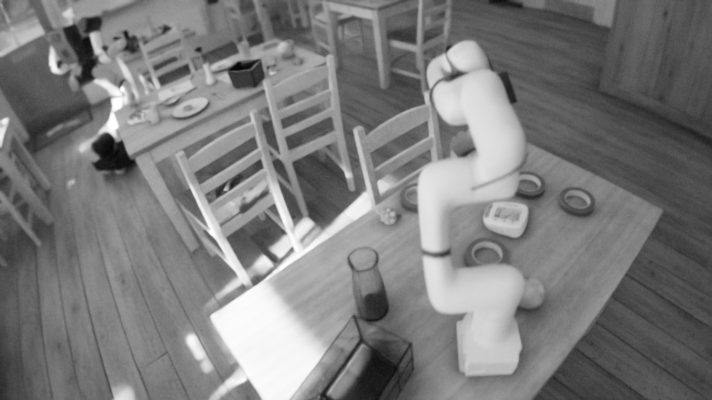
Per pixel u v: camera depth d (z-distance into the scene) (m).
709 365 1.275
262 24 4.692
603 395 1.313
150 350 1.730
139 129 1.886
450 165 0.646
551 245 1.027
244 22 5.109
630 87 2.769
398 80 3.511
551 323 0.855
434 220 0.642
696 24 2.096
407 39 3.069
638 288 1.640
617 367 1.386
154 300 1.966
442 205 0.641
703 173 2.130
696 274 1.618
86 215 2.619
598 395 1.319
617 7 2.508
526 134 2.669
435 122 1.510
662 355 1.371
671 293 1.577
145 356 1.705
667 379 1.289
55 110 4.012
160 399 1.532
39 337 1.814
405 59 3.859
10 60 3.408
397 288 0.997
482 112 0.604
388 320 0.930
